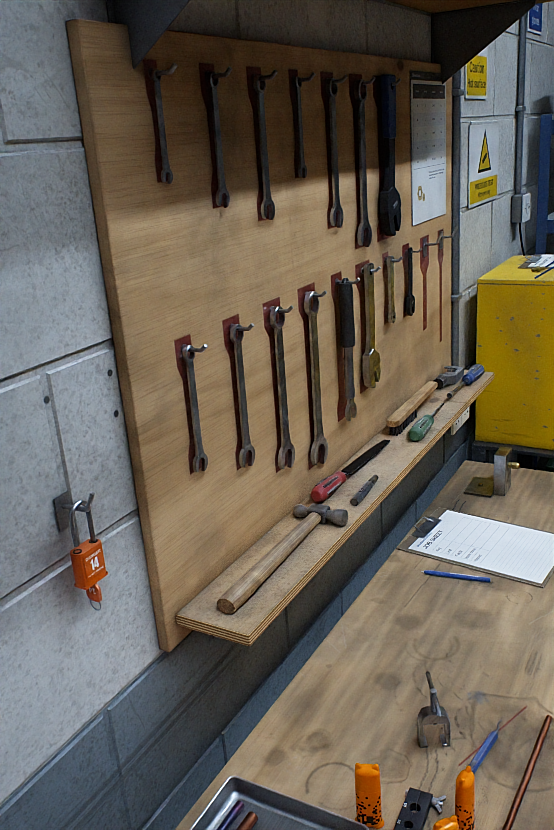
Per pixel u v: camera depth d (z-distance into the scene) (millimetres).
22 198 774
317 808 1045
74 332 857
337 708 1266
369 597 1561
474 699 1262
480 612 1485
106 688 971
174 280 972
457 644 1399
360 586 1691
